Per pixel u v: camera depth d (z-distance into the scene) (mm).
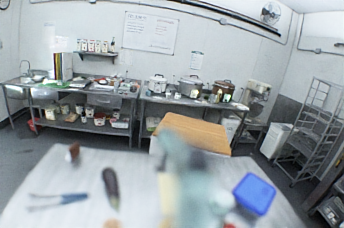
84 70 2338
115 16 2066
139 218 520
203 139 1364
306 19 2130
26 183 491
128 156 870
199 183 180
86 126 2092
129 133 2124
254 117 2611
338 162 1019
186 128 1522
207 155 196
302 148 1863
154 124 2335
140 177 734
